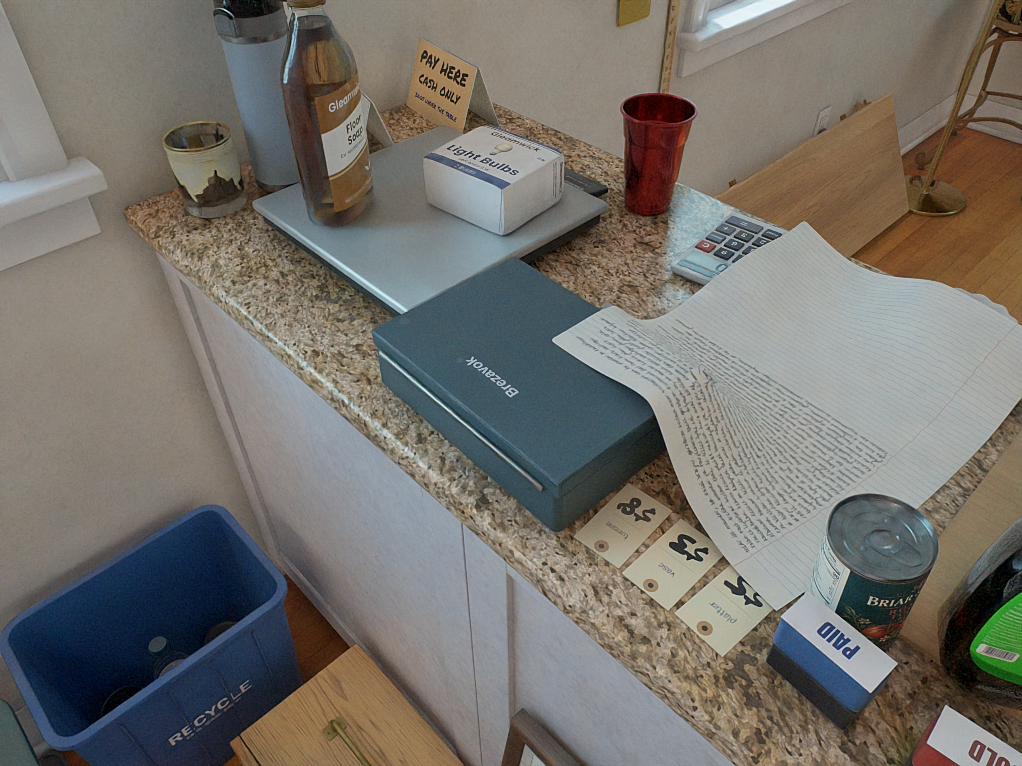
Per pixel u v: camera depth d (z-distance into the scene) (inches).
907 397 29.19
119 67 37.12
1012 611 18.24
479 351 27.44
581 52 59.21
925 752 17.83
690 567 23.83
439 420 27.50
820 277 34.82
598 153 44.22
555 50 57.15
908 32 100.80
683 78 70.35
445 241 34.67
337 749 46.37
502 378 26.39
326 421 36.05
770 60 79.64
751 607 22.80
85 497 47.57
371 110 41.78
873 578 19.05
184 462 51.65
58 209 37.72
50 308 40.43
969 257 98.81
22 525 45.48
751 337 31.95
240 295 34.44
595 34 59.33
